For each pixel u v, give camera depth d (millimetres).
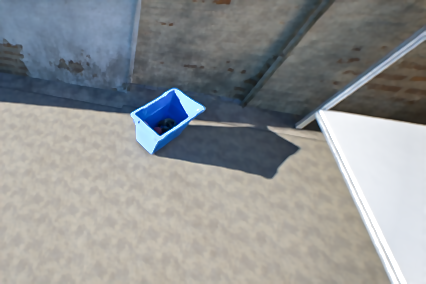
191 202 1192
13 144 1506
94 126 1581
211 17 1254
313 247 1029
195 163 1347
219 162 1344
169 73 1667
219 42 1360
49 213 1187
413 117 1390
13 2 1405
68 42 1536
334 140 1155
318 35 1117
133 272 996
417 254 806
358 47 1107
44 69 1850
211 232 1090
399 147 1102
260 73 1444
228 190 1227
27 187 1293
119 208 1188
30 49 1707
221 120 1555
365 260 987
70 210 1193
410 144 1111
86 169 1354
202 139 1463
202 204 1182
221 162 1344
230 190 1226
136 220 1143
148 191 1243
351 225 1083
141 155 1402
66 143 1492
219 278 967
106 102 1726
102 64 1609
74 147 1467
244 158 1355
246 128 1507
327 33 1097
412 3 918
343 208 1137
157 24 1380
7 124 1632
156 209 1176
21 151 1465
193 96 1729
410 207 914
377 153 1086
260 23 1207
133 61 1663
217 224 1113
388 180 994
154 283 966
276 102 1530
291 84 1376
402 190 961
